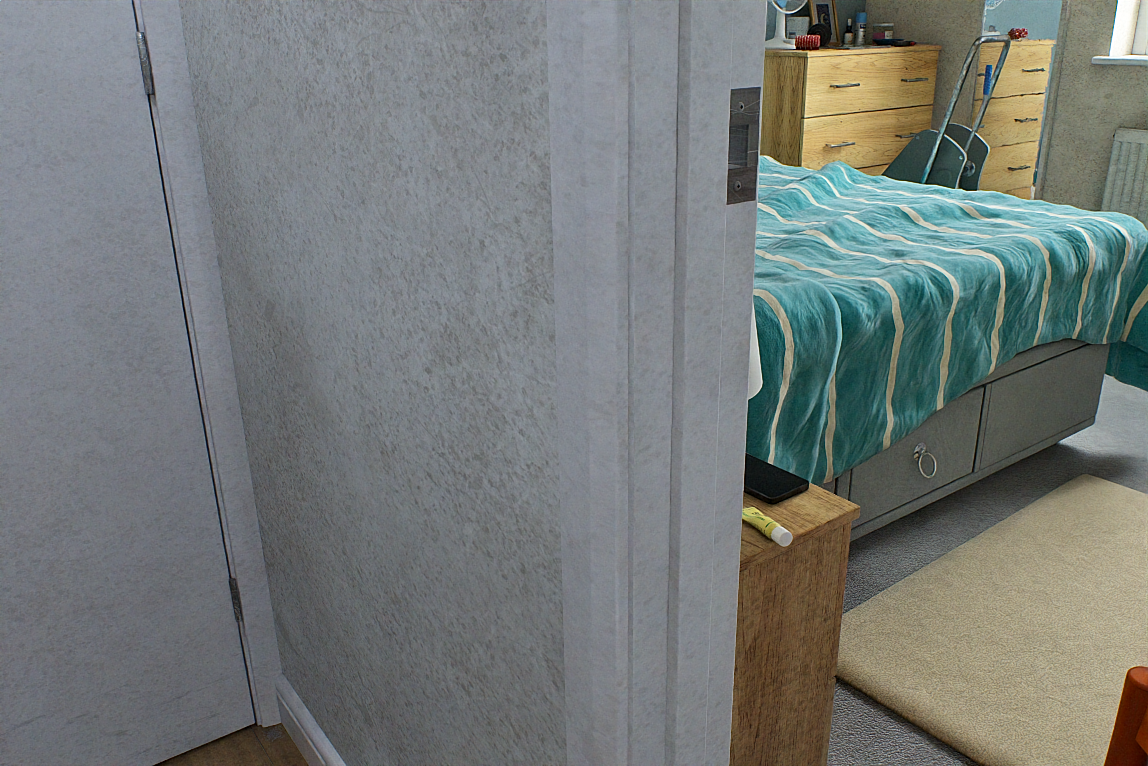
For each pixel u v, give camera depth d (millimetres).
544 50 598
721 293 607
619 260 574
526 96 626
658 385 614
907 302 1824
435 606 958
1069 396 2407
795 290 1678
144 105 1235
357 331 962
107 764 1461
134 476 1363
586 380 617
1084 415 2488
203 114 1230
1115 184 3431
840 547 1145
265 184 1091
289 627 1469
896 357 1848
